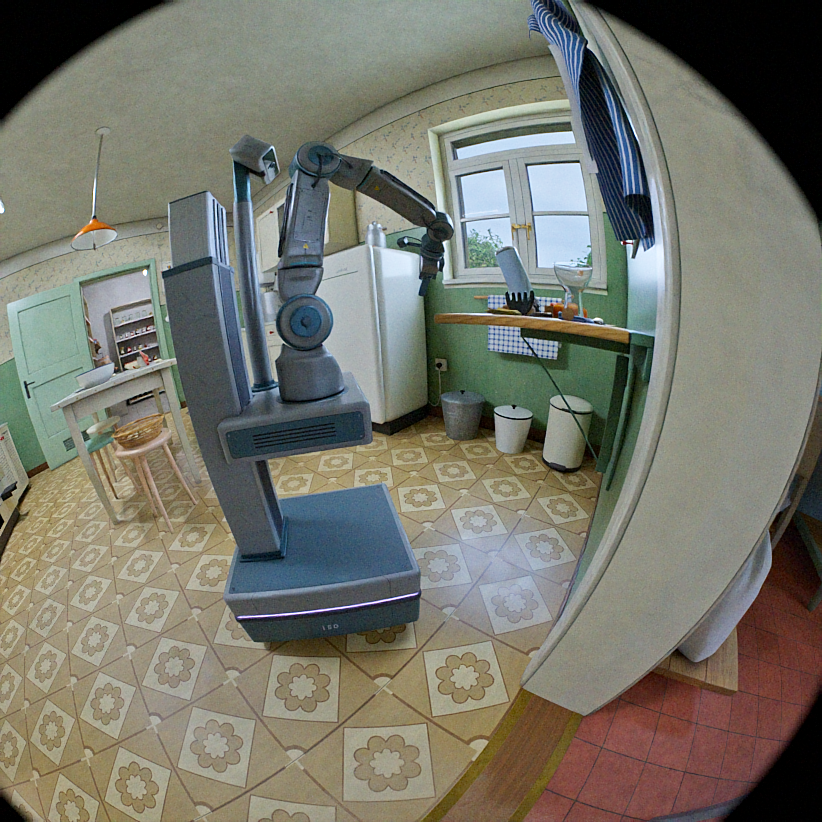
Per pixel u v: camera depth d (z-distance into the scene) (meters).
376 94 1.065
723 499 0.182
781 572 0.380
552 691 0.478
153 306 2.812
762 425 0.126
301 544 0.782
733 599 0.261
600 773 0.269
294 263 0.484
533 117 0.818
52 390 1.981
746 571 0.247
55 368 1.949
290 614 0.667
